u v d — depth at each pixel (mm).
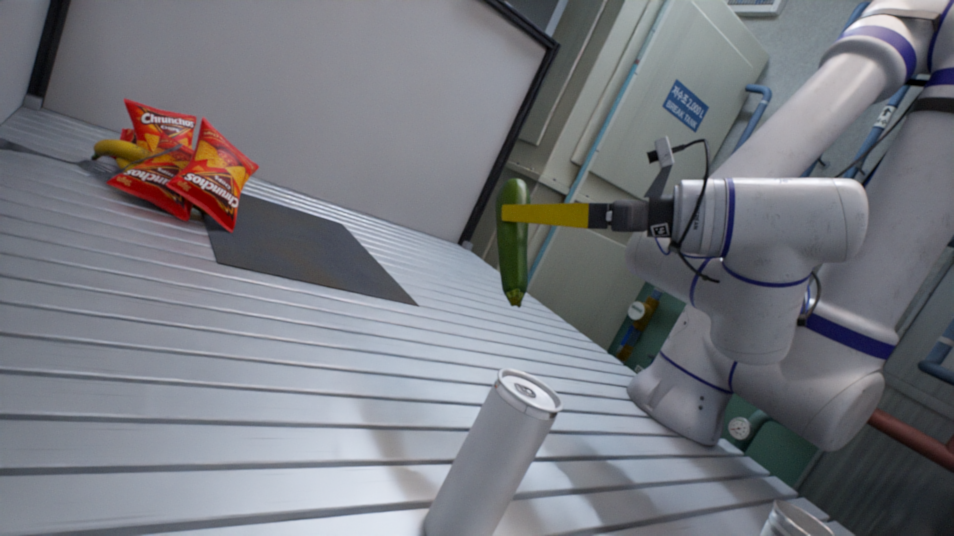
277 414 493
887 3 813
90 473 354
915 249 759
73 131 1080
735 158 790
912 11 777
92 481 340
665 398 985
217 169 878
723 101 2417
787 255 585
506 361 926
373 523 416
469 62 1637
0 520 292
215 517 357
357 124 1533
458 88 1655
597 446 753
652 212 635
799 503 906
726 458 961
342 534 391
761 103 2368
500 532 475
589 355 1228
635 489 677
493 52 1666
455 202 1833
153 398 439
